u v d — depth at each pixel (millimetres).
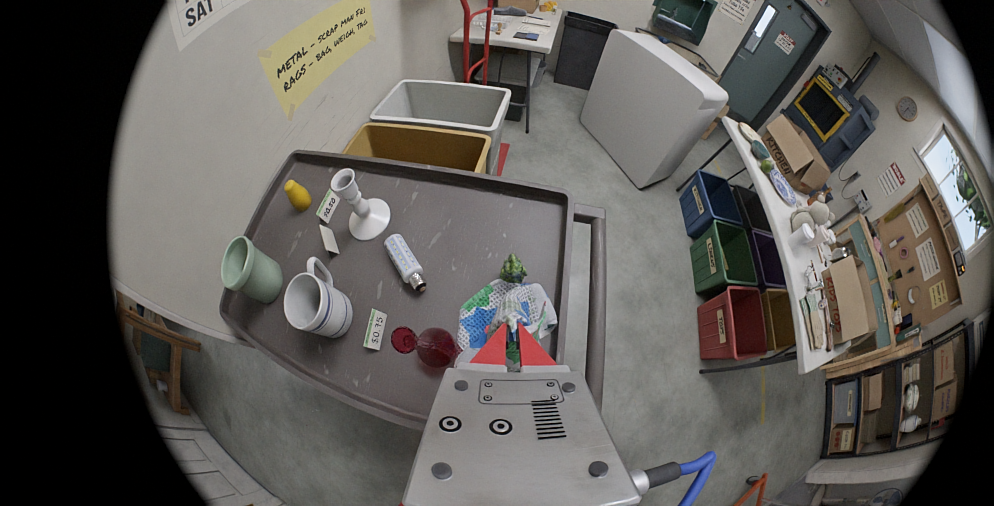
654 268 1504
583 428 71
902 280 747
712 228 1384
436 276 386
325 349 272
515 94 1691
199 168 133
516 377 102
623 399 1075
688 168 2111
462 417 71
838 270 696
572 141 1935
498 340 156
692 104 1162
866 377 753
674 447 944
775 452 877
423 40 932
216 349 466
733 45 1816
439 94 921
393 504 531
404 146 789
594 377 332
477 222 451
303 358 248
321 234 363
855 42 946
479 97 938
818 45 1325
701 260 1469
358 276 350
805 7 1076
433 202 452
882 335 701
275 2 161
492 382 96
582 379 103
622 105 1607
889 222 1010
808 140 1125
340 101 563
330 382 247
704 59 1931
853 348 1189
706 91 1101
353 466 582
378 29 592
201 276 147
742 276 1348
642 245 1573
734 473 822
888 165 1008
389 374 289
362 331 309
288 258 318
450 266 400
